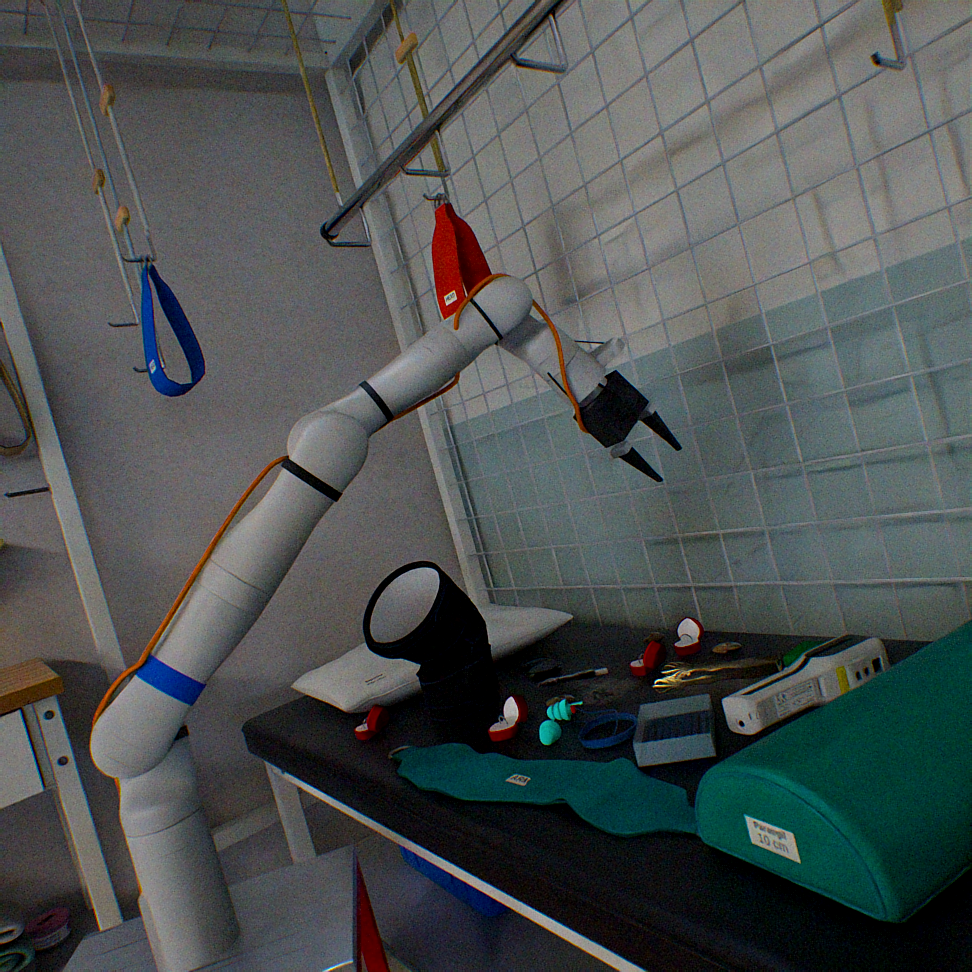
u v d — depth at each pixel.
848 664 0.932
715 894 0.646
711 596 1.570
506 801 0.919
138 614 1.814
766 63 1.146
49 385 1.769
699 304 1.424
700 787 0.691
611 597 1.817
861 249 1.168
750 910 0.615
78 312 1.820
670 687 1.128
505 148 1.736
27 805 1.654
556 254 1.688
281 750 1.422
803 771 0.611
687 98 1.341
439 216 1.512
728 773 0.654
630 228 1.509
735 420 1.344
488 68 0.892
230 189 2.054
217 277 2.008
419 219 2.069
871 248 1.156
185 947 0.923
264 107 2.134
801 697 0.921
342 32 1.999
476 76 0.908
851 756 0.623
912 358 1.147
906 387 1.164
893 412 1.188
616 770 0.889
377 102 2.094
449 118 0.982
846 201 1.168
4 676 1.481
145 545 1.840
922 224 1.092
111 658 1.638
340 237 2.214
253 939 0.954
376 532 2.168
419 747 1.174
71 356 1.801
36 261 1.784
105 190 1.884
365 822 1.222
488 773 0.999
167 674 0.913
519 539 2.057
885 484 1.226
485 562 2.099
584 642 1.537
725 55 1.266
